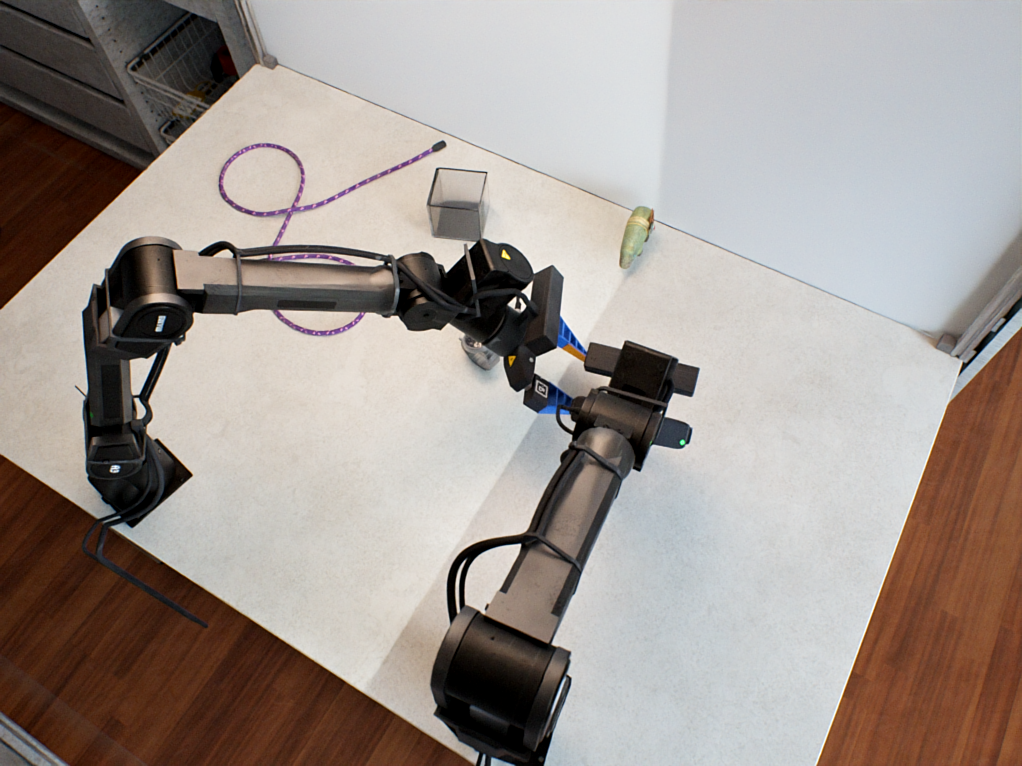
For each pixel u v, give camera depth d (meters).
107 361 0.824
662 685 0.947
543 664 0.547
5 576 1.869
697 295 1.214
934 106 0.895
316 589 1.012
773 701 0.935
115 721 1.710
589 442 0.725
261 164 1.365
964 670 1.719
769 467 1.077
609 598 0.998
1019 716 1.671
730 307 1.202
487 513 1.055
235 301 0.807
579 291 1.222
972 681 1.708
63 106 2.357
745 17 0.931
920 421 1.104
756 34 0.940
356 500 1.068
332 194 1.328
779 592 0.996
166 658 1.772
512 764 0.906
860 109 0.946
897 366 1.146
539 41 1.120
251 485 1.082
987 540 1.855
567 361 1.163
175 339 0.798
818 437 1.096
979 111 0.873
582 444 0.728
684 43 1.001
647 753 0.912
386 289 0.878
